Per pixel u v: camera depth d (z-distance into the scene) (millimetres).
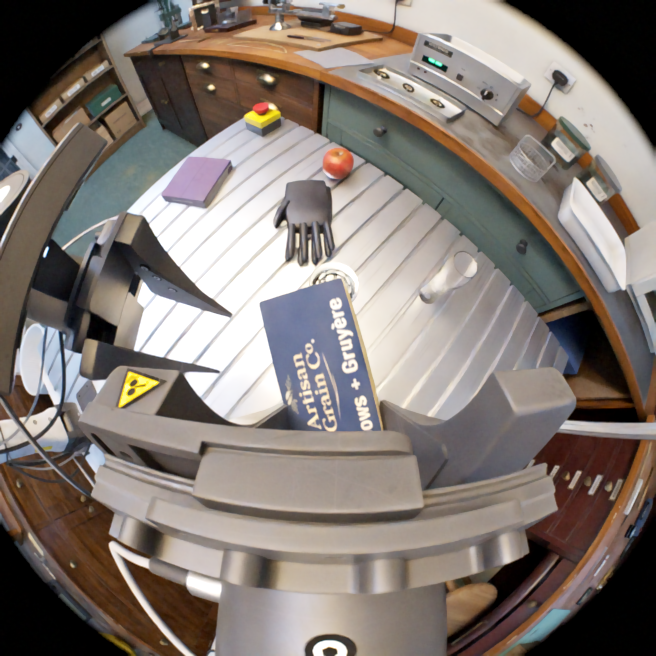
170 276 162
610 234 359
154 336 472
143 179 1338
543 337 522
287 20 533
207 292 493
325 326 133
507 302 529
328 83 451
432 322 513
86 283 103
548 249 444
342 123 589
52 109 507
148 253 137
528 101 427
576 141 310
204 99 816
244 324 487
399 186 561
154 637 283
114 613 264
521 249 486
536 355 512
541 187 395
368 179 559
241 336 483
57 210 62
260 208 530
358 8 426
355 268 517
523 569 645
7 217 52
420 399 482
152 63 646
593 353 674
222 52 462
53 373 434
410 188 647
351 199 546
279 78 534
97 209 1288
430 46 318
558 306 553
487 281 546
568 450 622
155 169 1355
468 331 510
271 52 442
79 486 160
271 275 509
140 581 528
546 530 458
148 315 478
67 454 279
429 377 490
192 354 472
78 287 101
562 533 390
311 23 468
